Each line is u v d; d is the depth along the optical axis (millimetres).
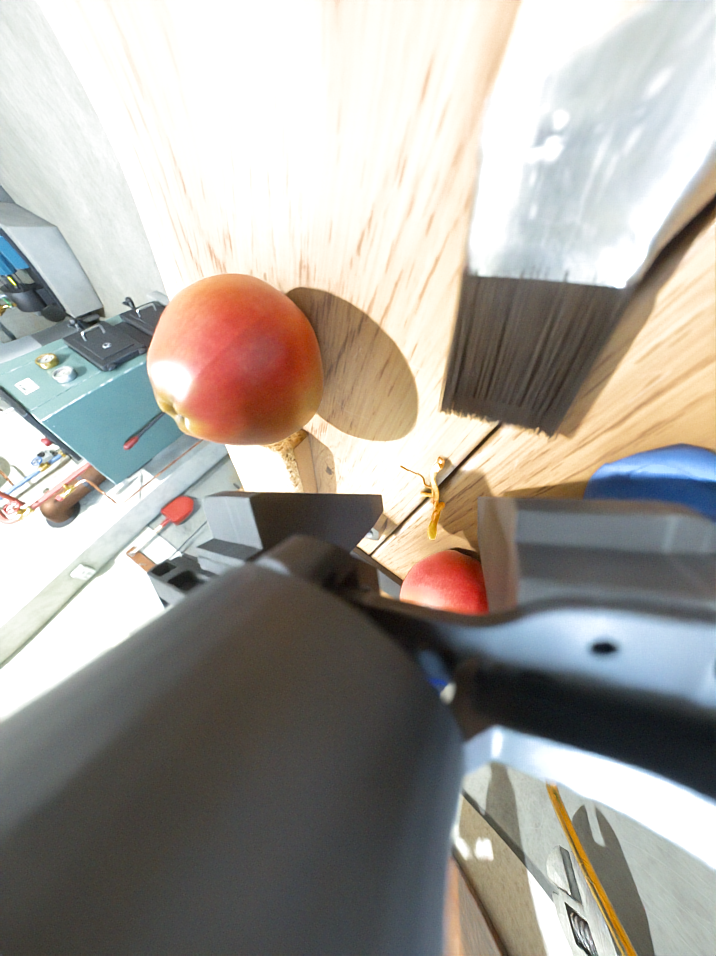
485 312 64
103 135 829
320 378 99
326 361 118
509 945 251
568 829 164
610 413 73
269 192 73
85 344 1026
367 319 93
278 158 65
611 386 68
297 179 67
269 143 63
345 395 129
